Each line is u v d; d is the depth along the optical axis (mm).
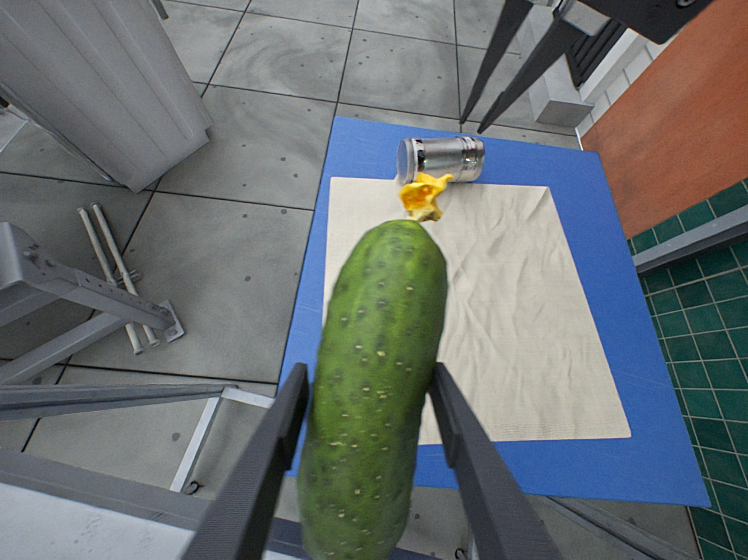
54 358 908
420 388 96
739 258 1014
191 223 1378
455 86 1991
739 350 987
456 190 331
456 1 2466
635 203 1437
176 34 1941
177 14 2031
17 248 643
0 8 804
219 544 55
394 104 1858
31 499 182
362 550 88
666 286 1247
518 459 226
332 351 91
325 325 100
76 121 1073
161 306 1176
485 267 293
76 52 974
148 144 1333
